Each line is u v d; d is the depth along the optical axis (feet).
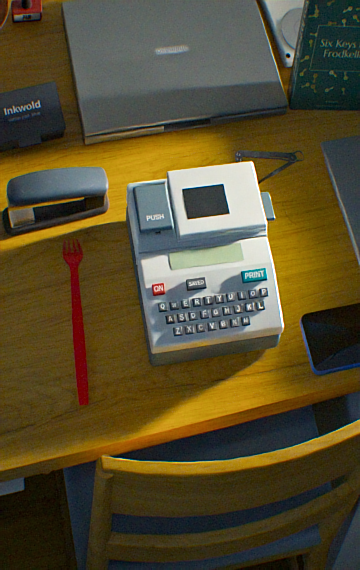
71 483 5.293
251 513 5.315
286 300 4.798
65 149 5.053
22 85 5.208
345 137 5.276
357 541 6.208
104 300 4.696
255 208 4.721
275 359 4.653
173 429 4.452
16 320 4.602
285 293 4.815
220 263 4.613
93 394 4.481
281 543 5.279
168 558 4.754
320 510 4.822
